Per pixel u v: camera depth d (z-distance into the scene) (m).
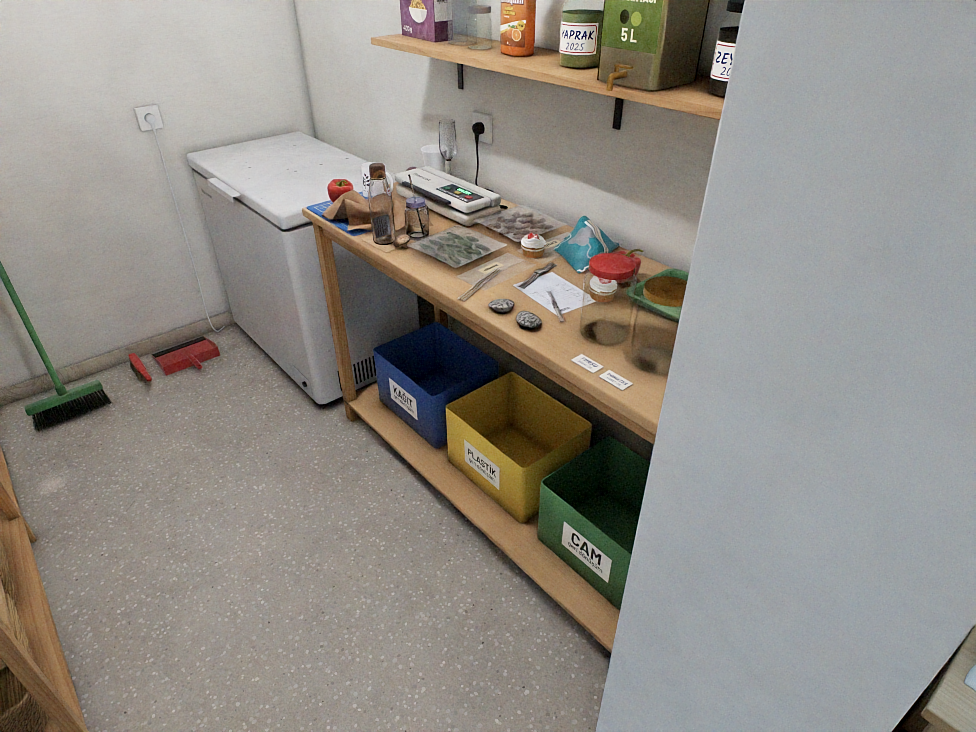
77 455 2.350
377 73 2.372
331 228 1.888
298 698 1.604
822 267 0.271
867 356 0.270
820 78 0.243
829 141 0.249
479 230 1.843
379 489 2.191
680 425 0.371
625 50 1.267
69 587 1.881
